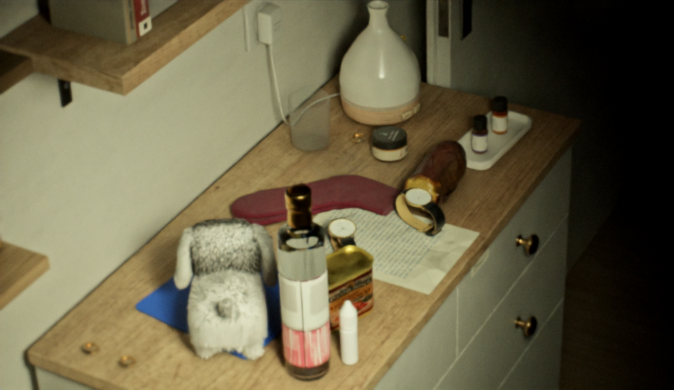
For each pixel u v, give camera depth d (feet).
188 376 6.788
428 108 8.763
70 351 6.939
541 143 8.425
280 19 8.276
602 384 11.017
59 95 6.889
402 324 7.093
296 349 6.659
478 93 9.628
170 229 7.769
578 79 11.311
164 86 7.639
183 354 6.920
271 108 8.650
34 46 6.353
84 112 7.087
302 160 8.311
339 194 7.936
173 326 7.085
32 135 6.774
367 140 8.477
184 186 8.006
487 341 8.160
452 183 7.921
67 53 6.296
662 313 11.710
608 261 12.301
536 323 8.490
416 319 7.123
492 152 8.326
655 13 15.011
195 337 6.784
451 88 9.229
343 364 6.852
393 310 7.183
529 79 10.388
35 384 7.177
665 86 14.691
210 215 7.873
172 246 7.642
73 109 7.006
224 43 8.056
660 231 12.643
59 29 6.480
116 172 7.423
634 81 12.837
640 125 14.086
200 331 6.741
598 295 11.922
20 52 6.341
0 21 6.412
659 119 14.171
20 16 6.524
